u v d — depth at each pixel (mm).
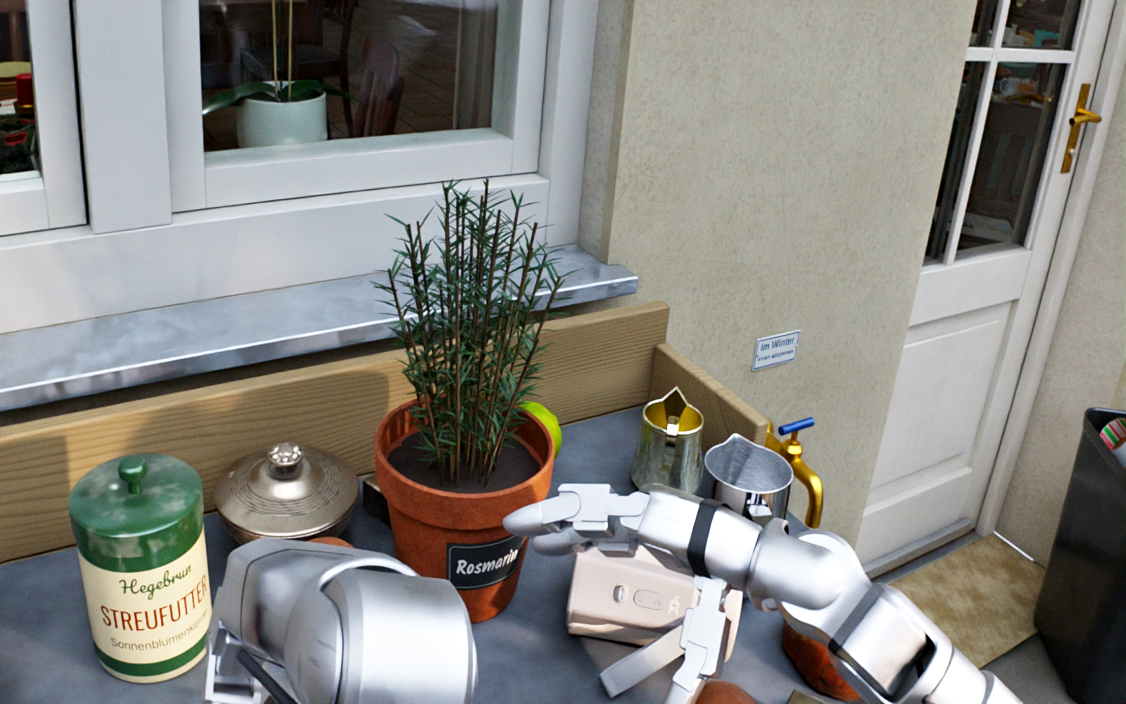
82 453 811
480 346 797
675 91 1159
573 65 1152
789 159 1305
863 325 1535
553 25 1140
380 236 1103
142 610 686
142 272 969
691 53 1150
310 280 1076
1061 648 2107
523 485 751
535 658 786
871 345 1567
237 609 385
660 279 1261
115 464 723
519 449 840
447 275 719
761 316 1394
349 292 1069
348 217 1072
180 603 704
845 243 1435
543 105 1186
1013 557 2501
